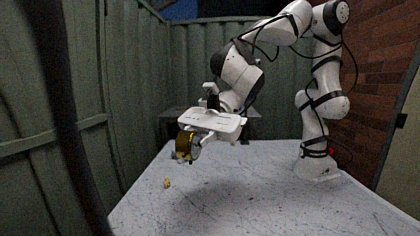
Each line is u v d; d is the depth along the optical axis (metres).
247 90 0.441
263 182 0.610
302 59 1.446
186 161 0.811
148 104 1.194
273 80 1.530
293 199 0.491
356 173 1.068
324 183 0.548
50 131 0.409
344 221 0.370
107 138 0.725
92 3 0.567
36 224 0.385
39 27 0.073
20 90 0.344
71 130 0.093
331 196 0.471
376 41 0.906
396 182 0.800
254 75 0.424
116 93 0.807
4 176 0.331
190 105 1.706
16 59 0.347
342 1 0.391
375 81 0.922
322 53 0.513
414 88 0.730
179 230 0.395
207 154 0.887
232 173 0.691
